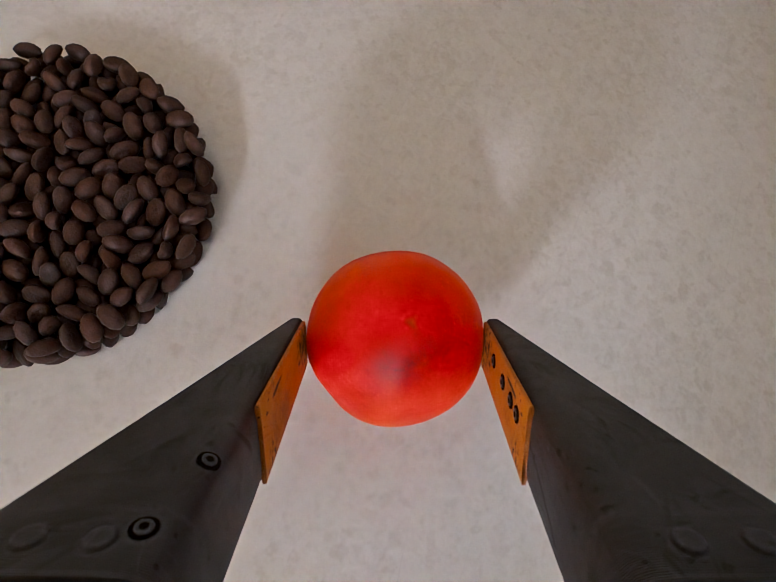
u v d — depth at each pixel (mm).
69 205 166
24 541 66
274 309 181
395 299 135
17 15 204
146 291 157
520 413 112
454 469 172
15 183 164
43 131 172
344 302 139
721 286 201
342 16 220
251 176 195
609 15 235
